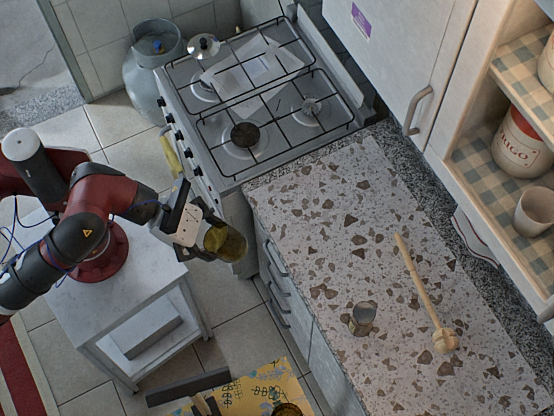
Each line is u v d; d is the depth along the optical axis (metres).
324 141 1.985
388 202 1.864
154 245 1.970
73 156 1.484
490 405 1.610
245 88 2.086
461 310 1.719
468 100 1.020
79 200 1.283
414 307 1.724
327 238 1.817
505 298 1.733
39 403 2.479
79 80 2.945
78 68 2.882
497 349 1.671
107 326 1.861
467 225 1.701
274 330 2.596
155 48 2.710
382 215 1.846
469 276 1.762
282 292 2.205
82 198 1.286
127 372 2.382
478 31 0.915
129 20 2.801
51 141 3.009
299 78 2.103
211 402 1.577
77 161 1.501
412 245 1.803
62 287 1.915
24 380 2.518
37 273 1.306
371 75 1.310
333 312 1.722
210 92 2.079
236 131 1.987
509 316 1.711
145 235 1.985
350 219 1.842
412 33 1.085
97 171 1.338
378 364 1.659
